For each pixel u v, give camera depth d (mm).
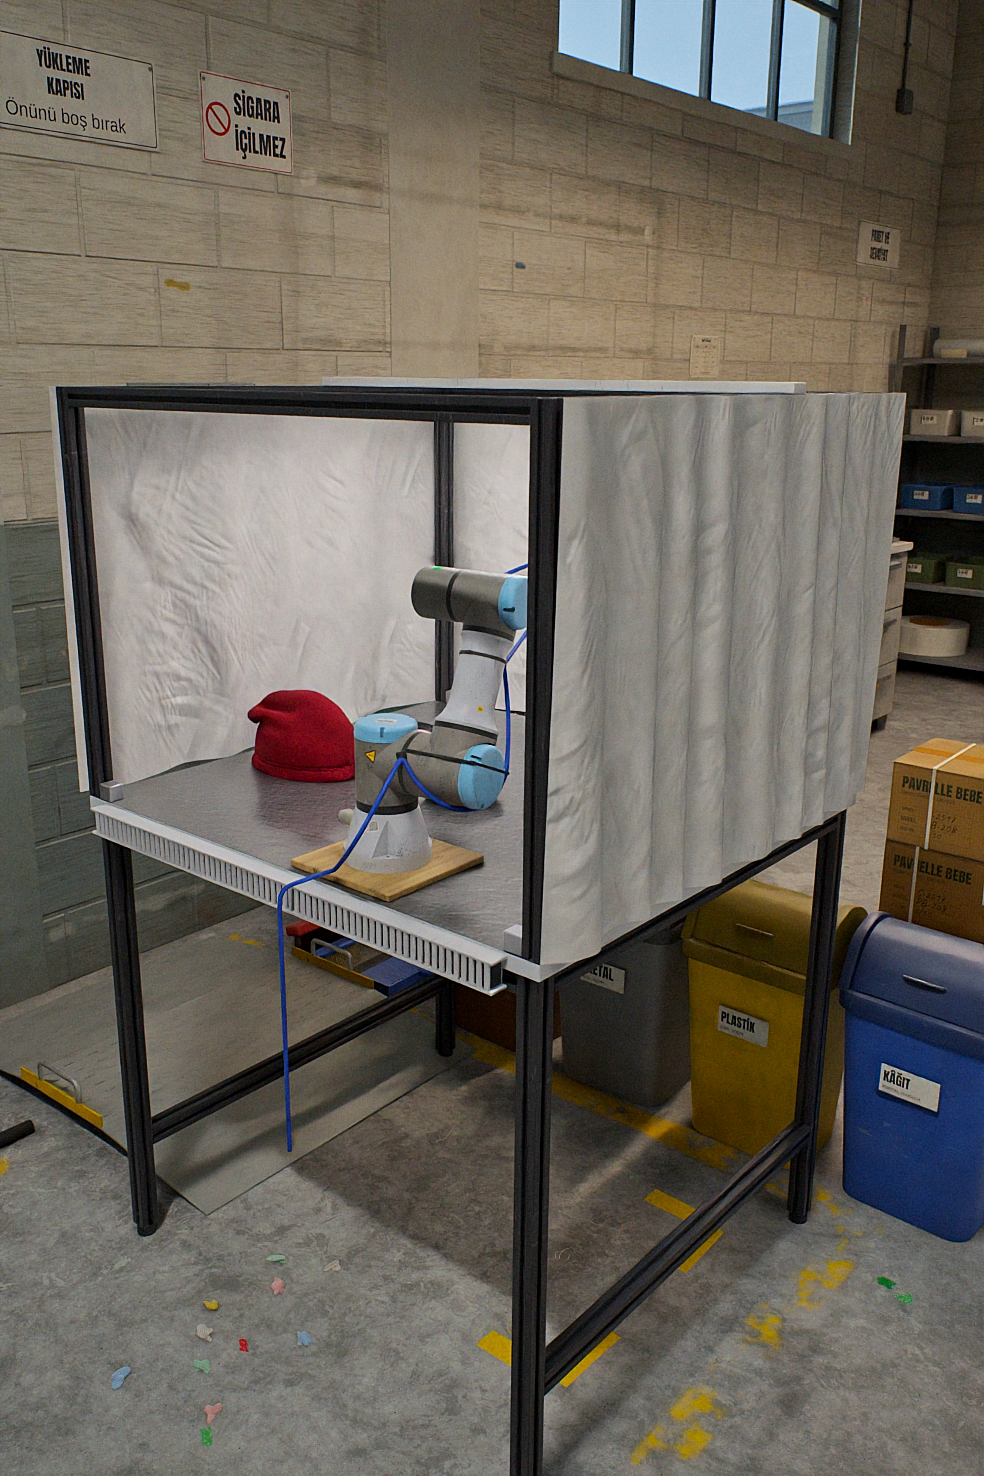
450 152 3825
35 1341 2093
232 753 2351
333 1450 1887
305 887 1760
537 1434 1761
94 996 3217
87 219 2966
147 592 2155
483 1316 2157
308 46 3358
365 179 3592
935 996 2270
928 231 6558
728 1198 2125
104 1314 2154
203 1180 2490
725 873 1859
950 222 6578
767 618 1758
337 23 3418
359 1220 2398
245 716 2376
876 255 6141
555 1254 2309
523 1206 1660
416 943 1625
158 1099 2703
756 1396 1993
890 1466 1867
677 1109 2769
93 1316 2150
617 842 1599
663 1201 2460
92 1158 2580
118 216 3026
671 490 1539
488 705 1715
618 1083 2801
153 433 2107
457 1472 1851
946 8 6243
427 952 1610
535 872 1502
